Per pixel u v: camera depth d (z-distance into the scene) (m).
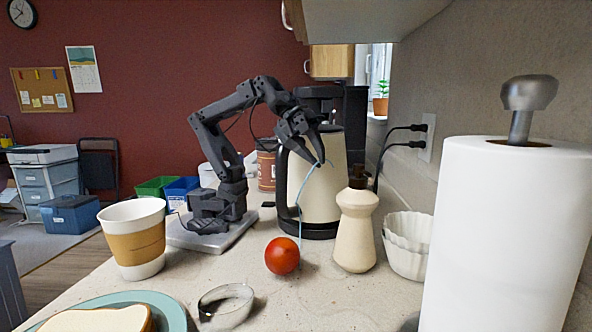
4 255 1.142
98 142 2.670
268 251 0.373
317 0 0.475
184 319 0.301
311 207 0.498
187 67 2.442
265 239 0.506
